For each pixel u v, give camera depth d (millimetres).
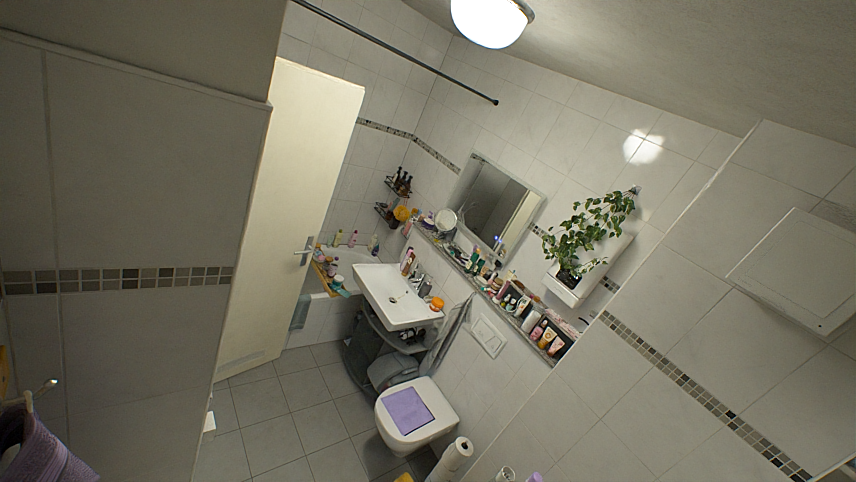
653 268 1295
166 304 686
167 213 589
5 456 553
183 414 892
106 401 740
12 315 550
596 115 1877
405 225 2906
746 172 1109
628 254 1755
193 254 657
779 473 1047
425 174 2888
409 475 2073
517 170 2237
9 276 518
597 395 1438
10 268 513
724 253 1146
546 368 1847
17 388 618
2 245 493
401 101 2753
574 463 1505
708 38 758
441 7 1861
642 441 1316
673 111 1578
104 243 563
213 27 489
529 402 1669
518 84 2239
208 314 755
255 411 2190
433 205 2813
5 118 424
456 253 2395
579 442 1490
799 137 1024
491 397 2109
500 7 1100
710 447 1168
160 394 811
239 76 540
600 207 1857
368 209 3222
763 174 1081
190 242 640
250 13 503
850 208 953
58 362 634
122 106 477
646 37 917
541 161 2114
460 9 1149
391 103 2715
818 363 992
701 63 906
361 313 2813
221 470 1858
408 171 3053
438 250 2461
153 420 846
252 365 2394
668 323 1259
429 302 2440
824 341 985
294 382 2472
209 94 524
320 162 1800
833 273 928
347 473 2112
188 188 585
